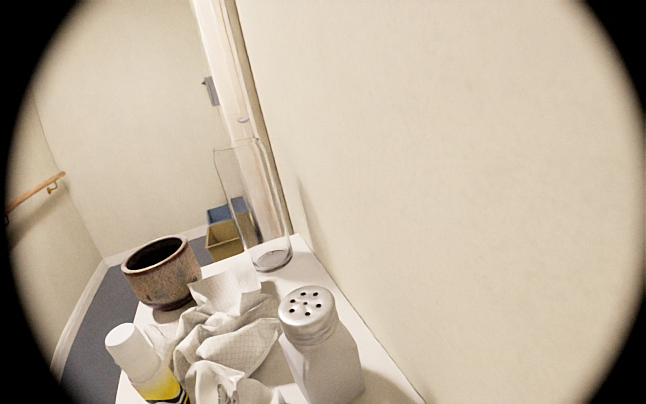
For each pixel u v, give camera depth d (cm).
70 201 208.5
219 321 27.9
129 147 219.1
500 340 11.1
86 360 138.1
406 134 12.9
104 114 204.3
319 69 19.5
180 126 230.1
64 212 195.3
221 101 132.1
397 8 10.6
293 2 19.8
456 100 9.6
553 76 6.4
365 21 12.8
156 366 17.9
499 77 7.8
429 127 11.4
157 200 240.4
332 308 18.3
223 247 186.6
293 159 35.4
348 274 28.9
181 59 214.7
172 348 24.2
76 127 198.3
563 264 7.7
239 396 18.8
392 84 12.6
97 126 204.7
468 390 14.4
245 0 32.9
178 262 33.3
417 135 12.2
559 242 7.6
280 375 24.5
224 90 130.2
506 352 10.9
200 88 227.2
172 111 224.2
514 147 8.1
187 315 27.6
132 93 208.1
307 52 20.4
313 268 38.5
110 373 129.1
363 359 24.7
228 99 132.1
